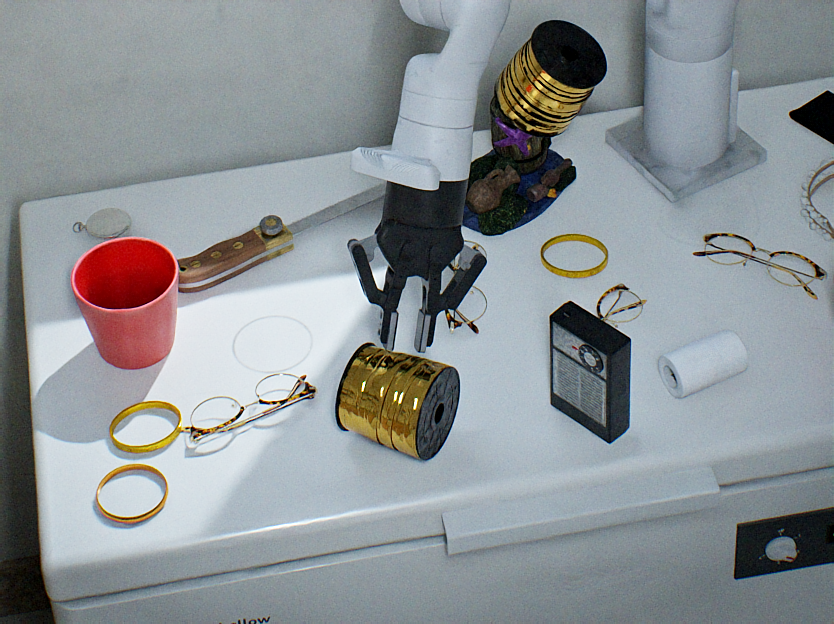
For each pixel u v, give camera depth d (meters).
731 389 2.148
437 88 2.018
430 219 2.033
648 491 2.074
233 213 2.391
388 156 2.008
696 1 2.256
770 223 2.336
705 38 2.290
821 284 2.258
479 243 2.333
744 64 2.718
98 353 2.231
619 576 2.171
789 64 2.731
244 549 2.045
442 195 2.032
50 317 2.276
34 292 2.308
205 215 2.391
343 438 2.122
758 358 2.179
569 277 2.283
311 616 2.123
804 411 2.121
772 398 2.136
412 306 2.262
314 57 2.593
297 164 2.452
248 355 2.217
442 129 2.023
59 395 2.187
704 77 2.318
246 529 2.041
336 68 2.609
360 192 2.408
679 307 2.242
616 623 2.212
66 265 2.338
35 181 2.626
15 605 3.031
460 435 2.117
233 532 2.039
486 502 2.068
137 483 2.090
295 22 2.559
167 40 2.541
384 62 2.616
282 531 2.043
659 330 2.217
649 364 2.180
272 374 2.175
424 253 2.066
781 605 2.243
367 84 2.631
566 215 2.362
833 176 2.383
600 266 2.284
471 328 2.224
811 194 2.359
